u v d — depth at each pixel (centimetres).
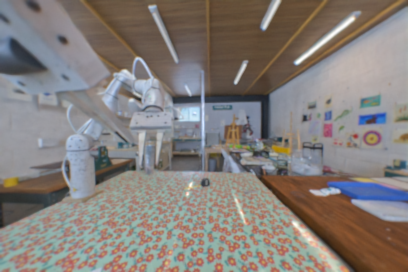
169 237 39.8
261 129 580.4
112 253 34.7
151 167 27.5
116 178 91.7
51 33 10.0
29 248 36.4
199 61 293.8
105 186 78.2
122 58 279.4
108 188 75.3
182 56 273.9
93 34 210.7
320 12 175.0
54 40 10.2
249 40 227.5
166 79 392.1
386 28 190.0
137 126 34.8
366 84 214.7
